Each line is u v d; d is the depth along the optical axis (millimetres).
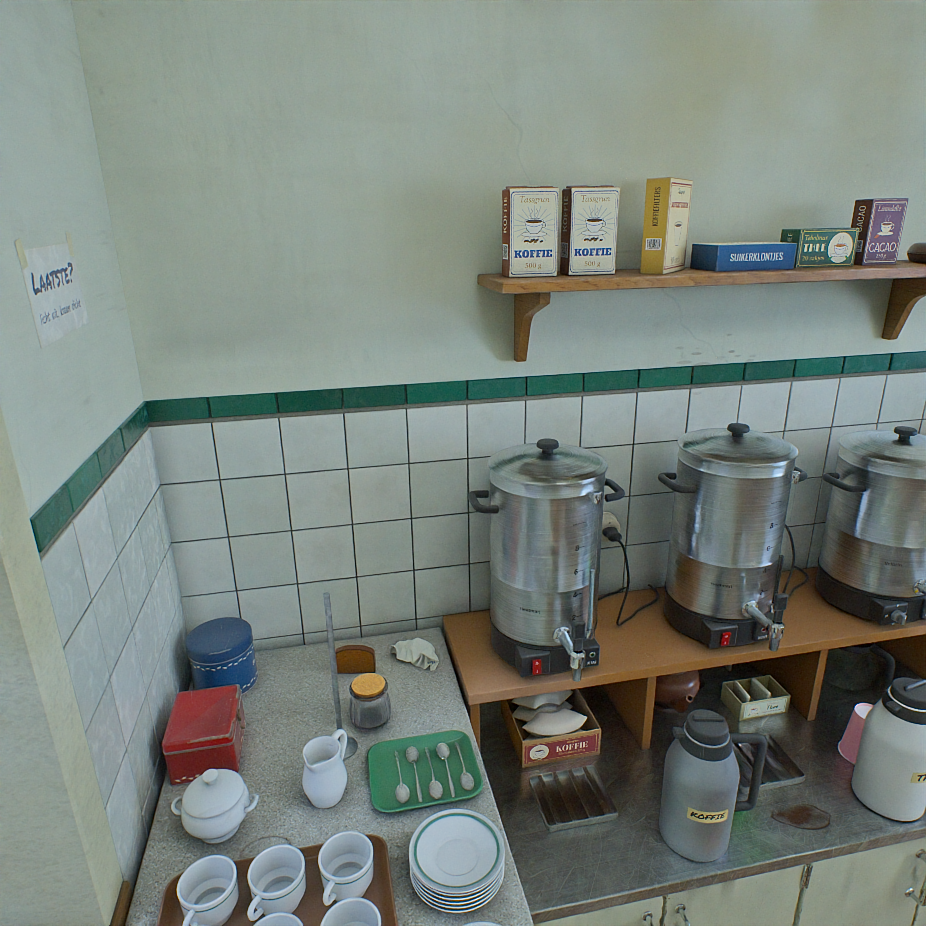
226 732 1162
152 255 1233
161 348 1289
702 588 1428
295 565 1499
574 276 1259
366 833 1069
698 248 1364
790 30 1332
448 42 1217
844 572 1550
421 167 1277
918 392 1684
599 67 1283
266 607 1514
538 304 1242
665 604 1561
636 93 1312
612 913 1232
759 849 1252
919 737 1245
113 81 1134
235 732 1192
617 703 1604
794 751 1480
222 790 1039
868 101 1412
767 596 1432
